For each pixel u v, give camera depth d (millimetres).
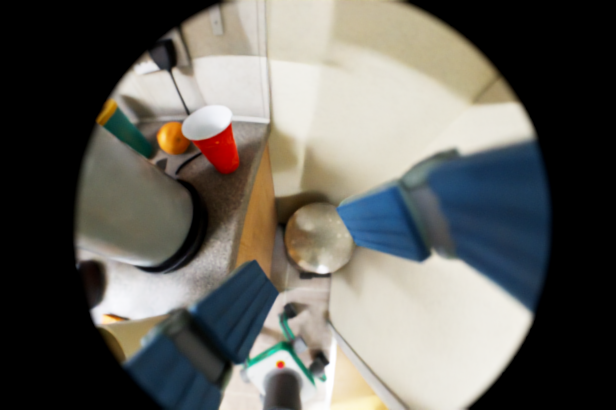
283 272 1094
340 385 891
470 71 156
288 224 620
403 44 158
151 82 198
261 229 528
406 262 410
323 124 350
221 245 240
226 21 132
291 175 579
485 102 182
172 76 184
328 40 174
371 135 363
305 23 150
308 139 402
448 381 184
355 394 876
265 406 370
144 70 162
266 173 475
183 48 153
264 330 949
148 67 159
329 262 585
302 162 501
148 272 183
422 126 304
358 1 112
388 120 311
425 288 323
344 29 154
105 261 181
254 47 180
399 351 345
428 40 139
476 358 156
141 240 131
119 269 186
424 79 203
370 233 52
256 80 240
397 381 309
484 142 201
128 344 86
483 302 181
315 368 654
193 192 239
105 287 168
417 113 276
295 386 492
